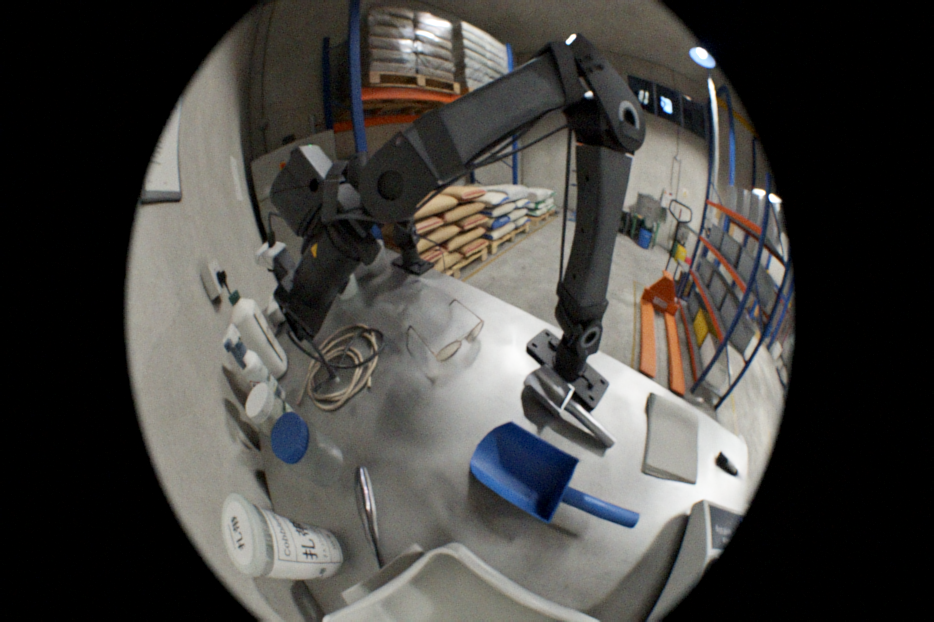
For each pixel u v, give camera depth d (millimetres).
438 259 2104
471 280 2290
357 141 1211
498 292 2080
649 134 2138
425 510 204
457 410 322
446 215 1908
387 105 1609
